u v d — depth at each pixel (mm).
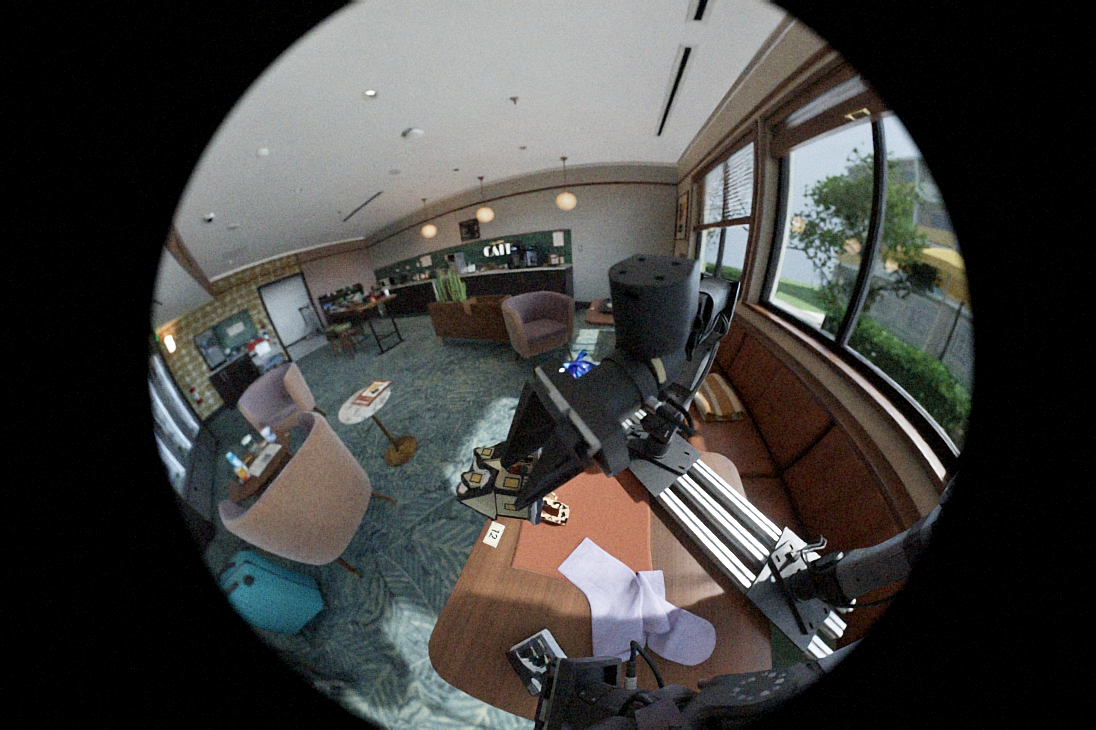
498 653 140
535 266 3329
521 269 3367
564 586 251
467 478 179
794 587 114
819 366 544
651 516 354
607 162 2558
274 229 1274
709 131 1159
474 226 3698
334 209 1926
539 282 3460
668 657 112
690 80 648
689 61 472
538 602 225
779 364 715
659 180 2536
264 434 622
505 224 3571
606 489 424
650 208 2829
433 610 465
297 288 4254
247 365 1637
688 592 207
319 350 3402
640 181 2623
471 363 2410
